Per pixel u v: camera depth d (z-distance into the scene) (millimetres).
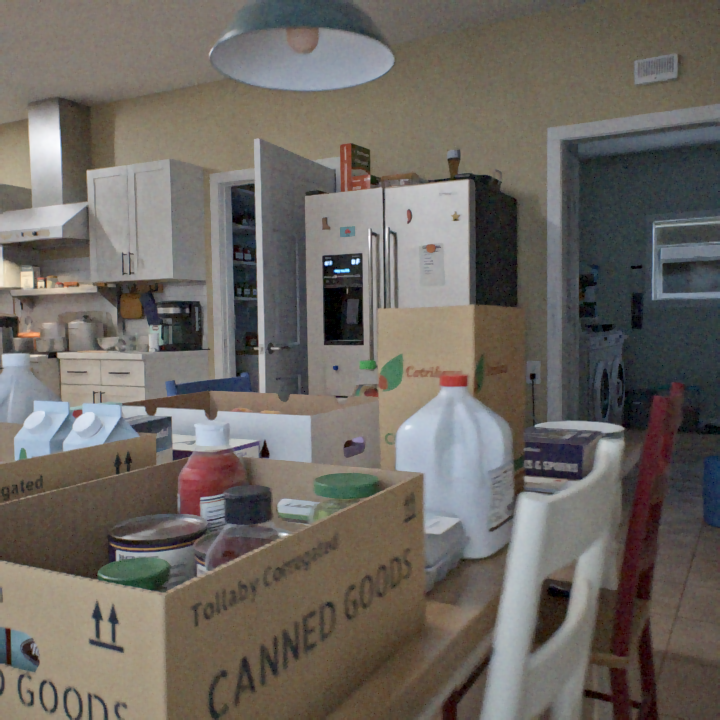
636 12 3845
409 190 3625
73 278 5864
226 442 886
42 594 517
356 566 690
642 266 7560
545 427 1983
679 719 2069
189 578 772
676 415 1481
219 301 5186
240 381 2203
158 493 895
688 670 2351
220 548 615
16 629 532
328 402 1703
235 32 1271
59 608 510
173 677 476
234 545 608
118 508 840
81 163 5613
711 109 3694
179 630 480
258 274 3920
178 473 926
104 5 3902
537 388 4185
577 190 4797
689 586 3075
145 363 4747
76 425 913
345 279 3815
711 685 2256
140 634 476
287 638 591
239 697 537
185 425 1482
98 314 5628
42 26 4169
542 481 1532
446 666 781
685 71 3753
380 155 4564
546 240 4118
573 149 4742
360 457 1513
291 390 4214
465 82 4287
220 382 2143
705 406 7436
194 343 5167
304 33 1372
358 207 3761
